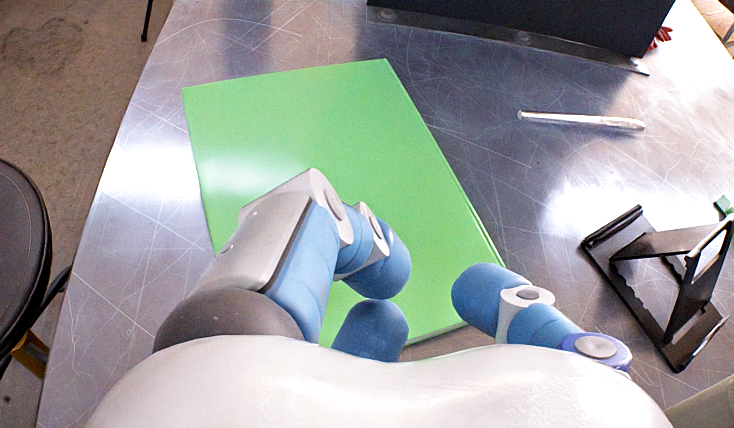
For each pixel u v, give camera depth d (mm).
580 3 471
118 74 1758
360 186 339
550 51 491
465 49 468
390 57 440
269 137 351
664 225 382
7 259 529
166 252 299
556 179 389
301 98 378
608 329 318
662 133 454
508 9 481
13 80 1665
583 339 112
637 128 433
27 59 1740
